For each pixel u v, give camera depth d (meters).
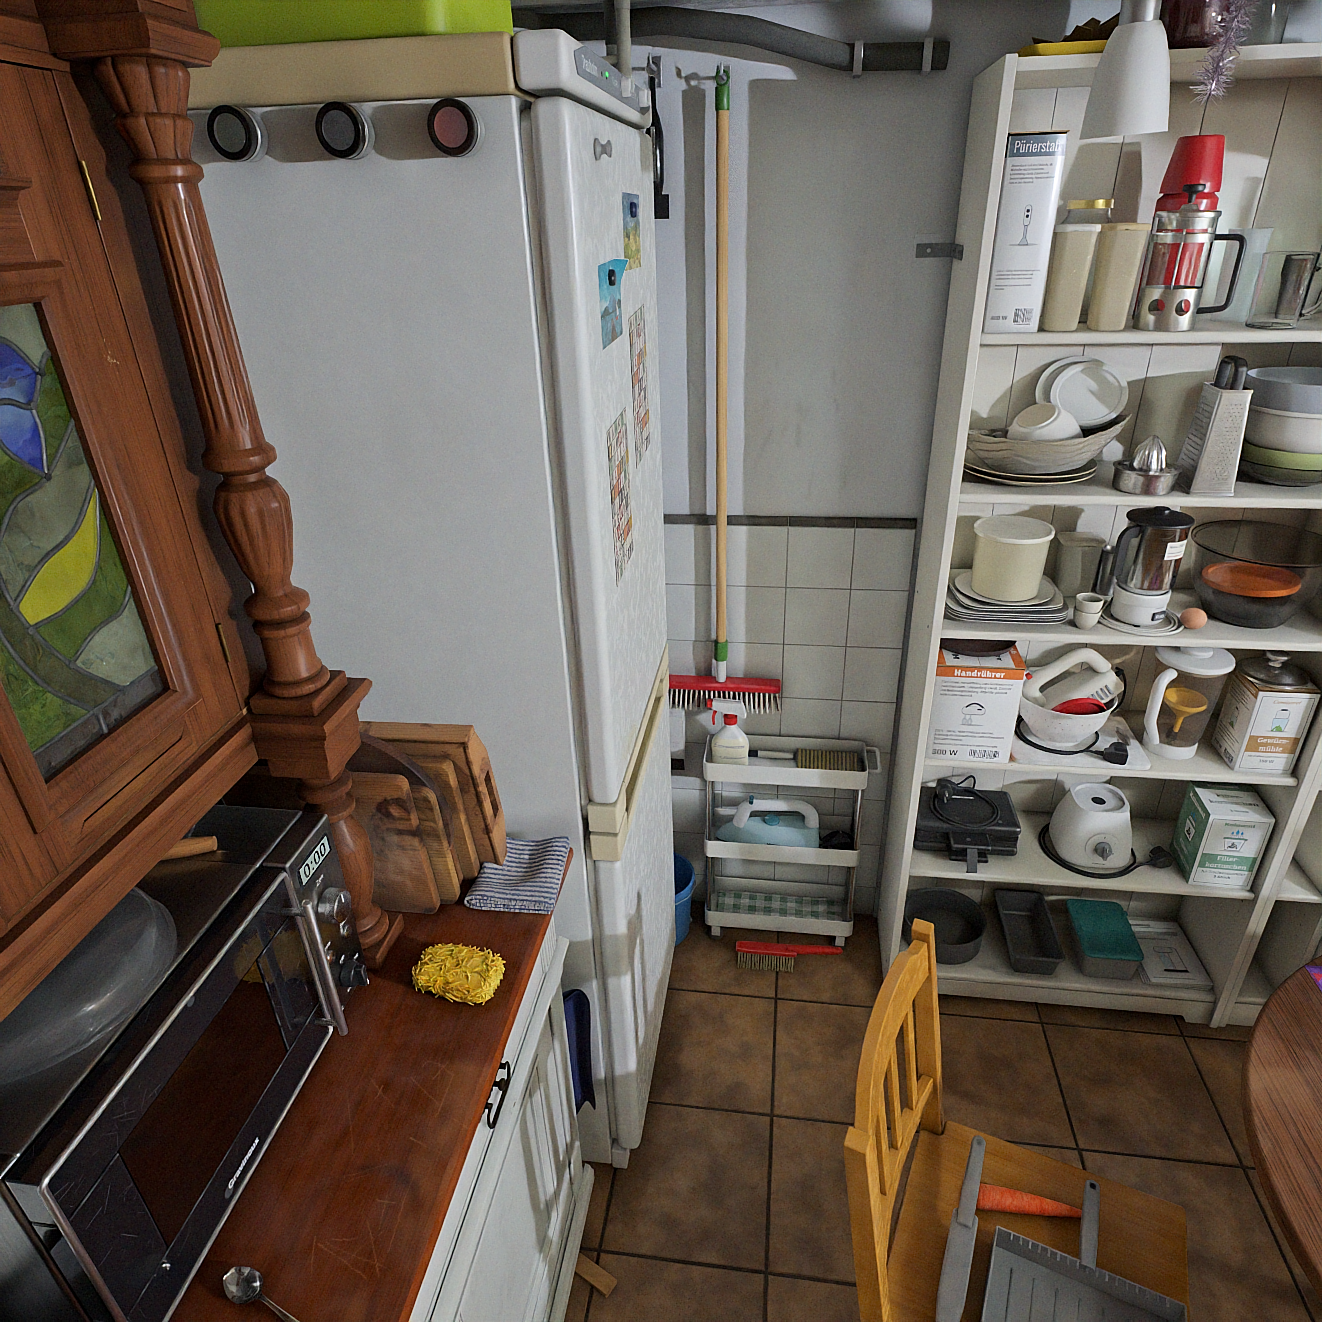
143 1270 0.761
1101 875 2.017
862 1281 1.088
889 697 2.167
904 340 1.788
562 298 1.040
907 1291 1.233
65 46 0.698
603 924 1.512
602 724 1.317
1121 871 2.023
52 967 0.743
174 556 0.875
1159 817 2.197
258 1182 0.920
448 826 1.210
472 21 0.996
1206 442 1.552
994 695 1.817
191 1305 0.817
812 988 2.274
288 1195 0.907
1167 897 2.307
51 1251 0.693
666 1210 1.780
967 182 1.571
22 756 0.698
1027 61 1.310
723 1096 2.005
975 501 1.632
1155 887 1.983
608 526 1.236
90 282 0.758
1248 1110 1.147
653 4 1.520
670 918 2.165
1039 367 1.751
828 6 1.550
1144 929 2.286
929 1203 1.340
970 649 1.850
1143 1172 1.824
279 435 1.171
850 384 1.843
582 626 1.243
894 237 1.704
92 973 0.824
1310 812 2.003
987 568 1.918
